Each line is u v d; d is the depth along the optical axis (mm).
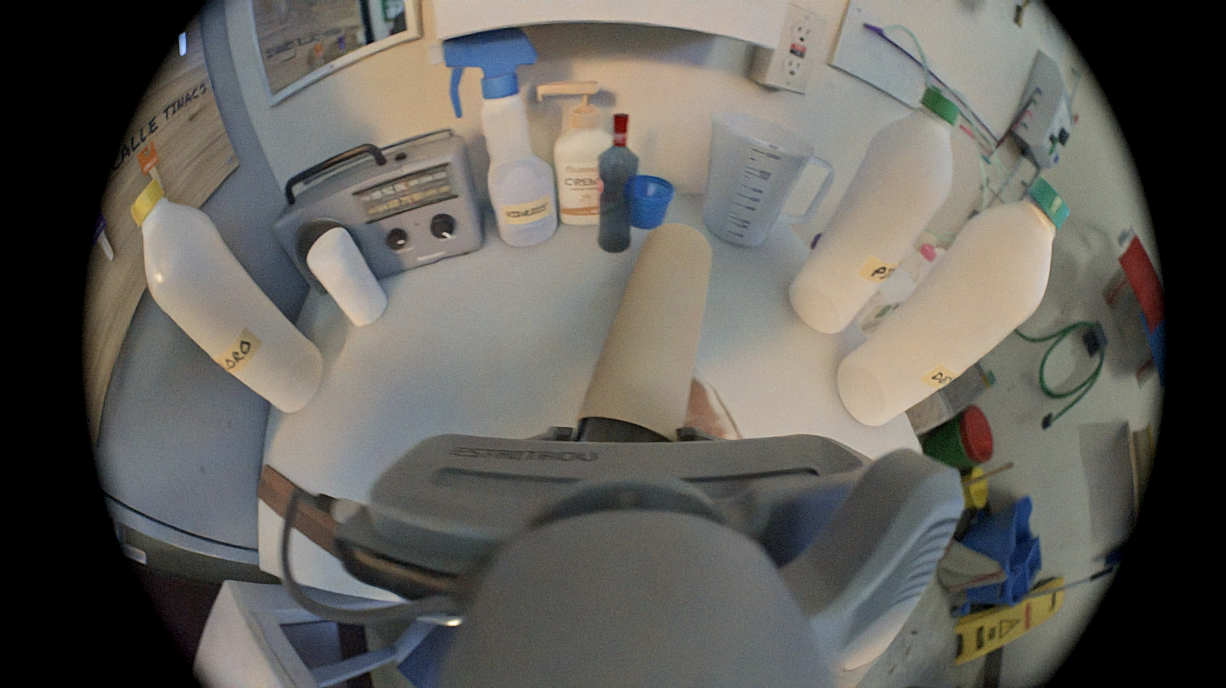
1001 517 574
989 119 279
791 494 74
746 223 352
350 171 236
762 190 307
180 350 92
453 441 131
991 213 104
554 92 247
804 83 276
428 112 262
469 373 265
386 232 274
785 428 256
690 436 176
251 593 93
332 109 201
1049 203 56
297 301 295
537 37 228
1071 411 364
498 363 272
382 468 209
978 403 925
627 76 290
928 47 200
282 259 259
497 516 79
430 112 263
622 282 334
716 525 55
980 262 114
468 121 290
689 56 274
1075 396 348
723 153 304
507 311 304
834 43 244
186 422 90
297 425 211
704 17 163
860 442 250
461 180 266
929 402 823
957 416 912
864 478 53
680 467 116
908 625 635
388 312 294
